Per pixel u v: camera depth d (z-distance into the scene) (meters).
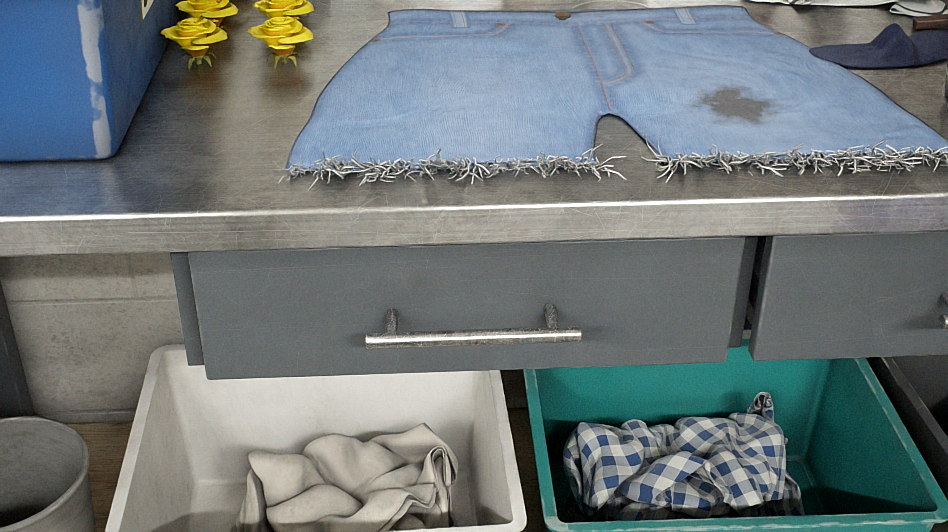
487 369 0.945
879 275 0.922
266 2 1.142
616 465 1.400
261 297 0.893
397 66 1.064
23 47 0.843
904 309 0.942
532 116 0.975
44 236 0.837
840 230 0.882
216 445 1.563
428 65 1.066
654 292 0.916
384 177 0.876
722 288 0.918
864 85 1.046
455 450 1.605
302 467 1.415
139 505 1.297
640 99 1.005
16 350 1.626
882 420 1.396
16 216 0.830
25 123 0.880
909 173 0.900
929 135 0.952
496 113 0.979
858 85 1.044
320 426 1.564
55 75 0.858
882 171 0.902
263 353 0.921
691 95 1.011
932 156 0.898
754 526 1.222
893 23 1.134
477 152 0.912
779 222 0.874
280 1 1.124
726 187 0.877
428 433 1.448
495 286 0.902
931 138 0.946
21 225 0.831
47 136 0.888
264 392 1.531
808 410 1.605
